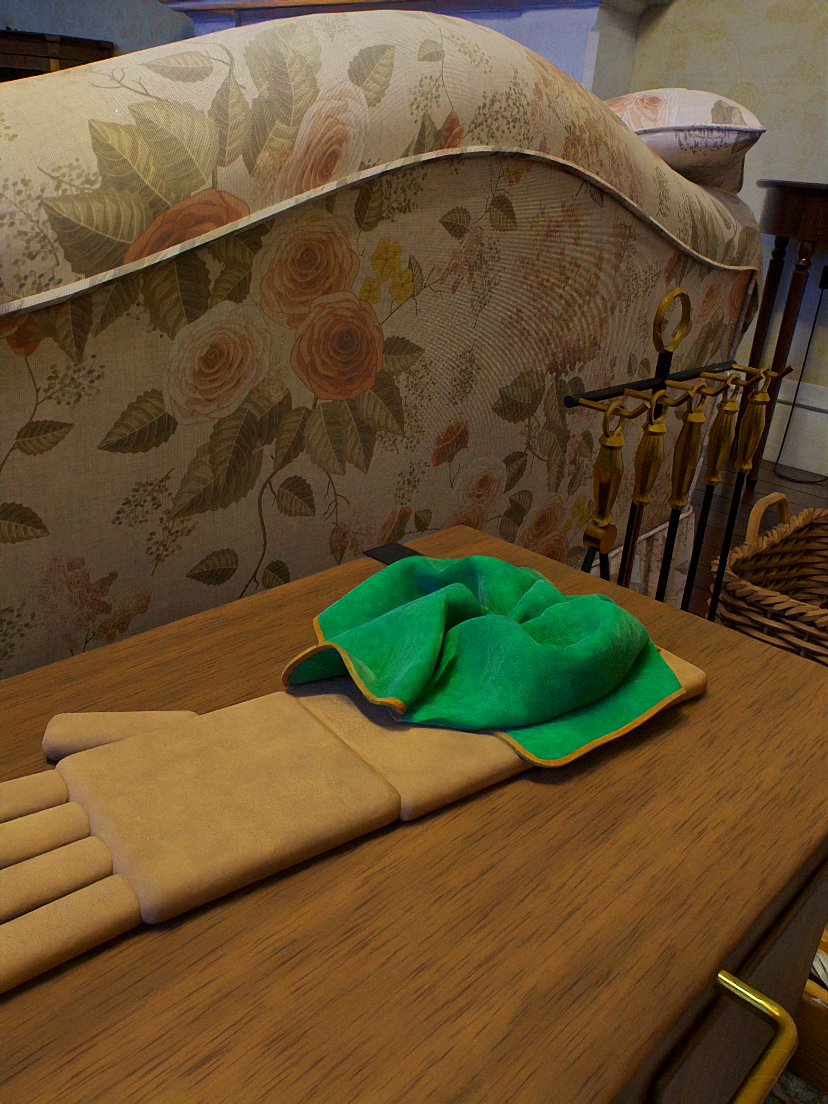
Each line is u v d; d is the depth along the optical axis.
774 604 1.098
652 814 0.459
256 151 0.640
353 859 0.413
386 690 0.486
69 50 4.353
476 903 0.395
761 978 0.499
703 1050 0.447
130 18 4.312
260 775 0.433
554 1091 0.317
